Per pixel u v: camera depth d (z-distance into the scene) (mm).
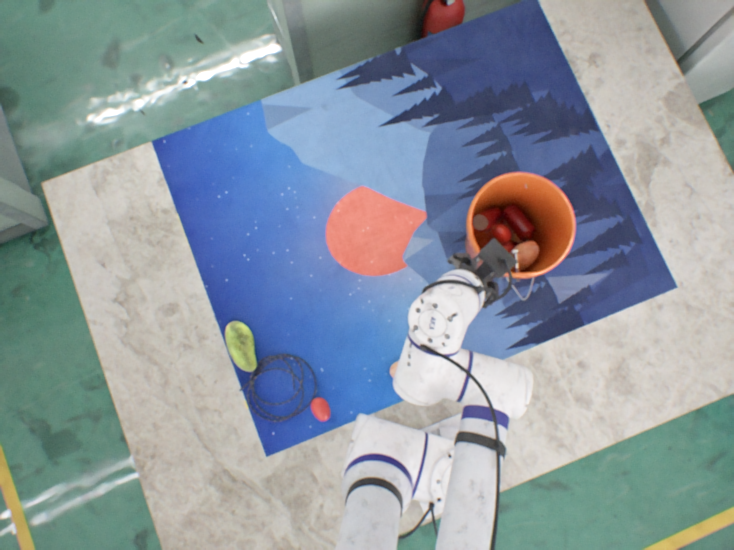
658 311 1732
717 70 2164
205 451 1677
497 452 1052
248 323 1730
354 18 2078
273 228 1773
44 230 2608
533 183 1537
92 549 2406
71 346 2530
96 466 2455
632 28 1867
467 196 1785
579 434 1680
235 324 1677
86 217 1782
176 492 1661
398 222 1774
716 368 1706
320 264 1756
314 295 1742
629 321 1728
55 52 2734
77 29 2751
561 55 1852
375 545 1137
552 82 1839
